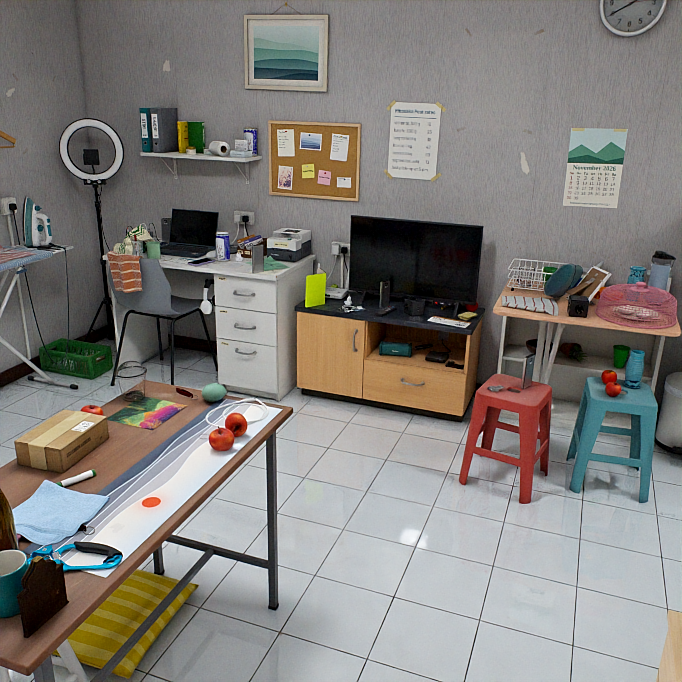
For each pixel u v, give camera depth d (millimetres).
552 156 3429
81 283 4495
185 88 4022
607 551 2647
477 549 2642
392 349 3720
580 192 3436
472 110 3494
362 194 3845
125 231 4502
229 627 2231
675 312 2975
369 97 3658
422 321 3528
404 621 2273
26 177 3937
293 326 3895
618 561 2591
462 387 3539
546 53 3292
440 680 2047
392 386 3682
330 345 3737
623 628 2264
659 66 3145
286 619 2271
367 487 3040
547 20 3246
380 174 3771
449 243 3575
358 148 3751
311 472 3150
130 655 2026
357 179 3810
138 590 2250
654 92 3184
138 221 4440
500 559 2587
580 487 3020
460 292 3638
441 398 3602
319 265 3970
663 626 2276
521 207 3561
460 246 3559
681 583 2480
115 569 1386
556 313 3104
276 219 4084
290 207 4027
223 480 1735
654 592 2432
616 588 2448
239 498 2937
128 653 2030
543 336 3478
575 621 2289
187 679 2031
